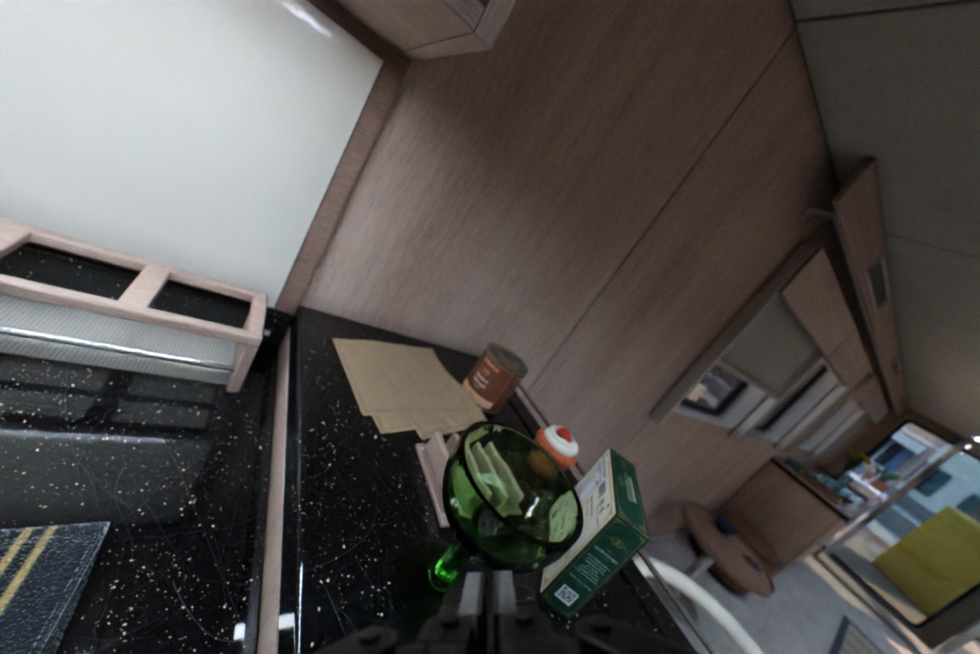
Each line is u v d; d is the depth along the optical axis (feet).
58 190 1.292
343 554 0.959
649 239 2.815
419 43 1.207
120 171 1.333
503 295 2.484
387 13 1.118
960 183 2.663
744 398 6.345
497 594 0.350
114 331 1.444
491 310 2.510
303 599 0.827
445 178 1.890
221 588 0.966
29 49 1.106
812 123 2.908
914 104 2.317
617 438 4.524
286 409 1.430
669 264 3.091
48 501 0.923
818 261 3.816
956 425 10.484
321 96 1.466
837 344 5.663
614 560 1.097
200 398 1.409
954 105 2.172
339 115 1.525
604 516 1.132
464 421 1.812
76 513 0.933
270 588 0.968
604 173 2.302
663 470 5.964
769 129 2.733
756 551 7.682
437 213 1.972
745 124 2.600
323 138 1.544
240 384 1.507
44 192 1.280
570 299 2.794
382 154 1.704
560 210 2.310
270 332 1.855
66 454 1.025
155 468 1.119
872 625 10.734
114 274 1.457
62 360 1.236
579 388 3.529
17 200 1.262
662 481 6.259
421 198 1.892
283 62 1.364
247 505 1.175
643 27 1.911
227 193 1.504
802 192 3.371
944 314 4.683
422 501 1.252
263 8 1.269
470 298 2.377
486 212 2.095
